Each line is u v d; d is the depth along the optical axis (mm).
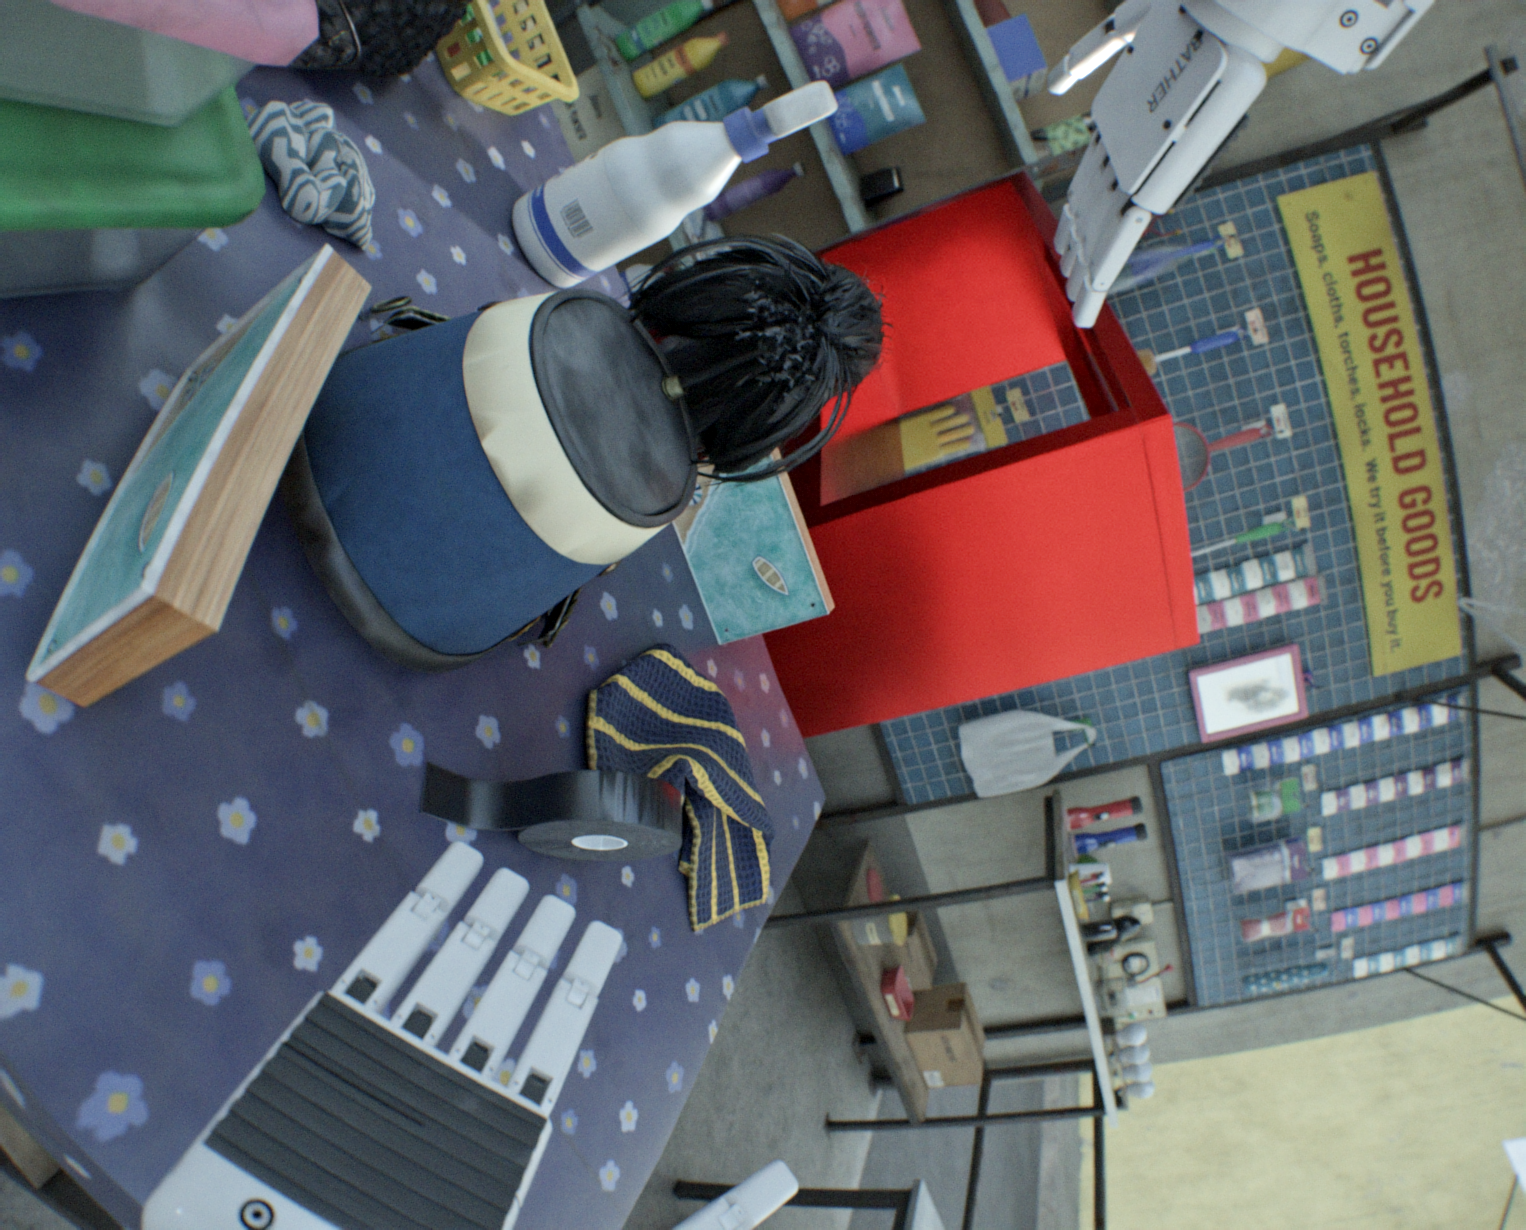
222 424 196
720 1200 223
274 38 186
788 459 397
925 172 1654
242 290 317
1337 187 1341
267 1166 148
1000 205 1282
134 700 242
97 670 202
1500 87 865
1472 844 1713
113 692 235
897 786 2217
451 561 311
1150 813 2039
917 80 1579
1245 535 1608
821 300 360
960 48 1522
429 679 379
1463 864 1728
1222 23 246
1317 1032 2088
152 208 206
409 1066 193
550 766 446
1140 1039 1804
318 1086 173
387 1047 194
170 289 282
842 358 381
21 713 204
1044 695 1979
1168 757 1931
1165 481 814
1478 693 1597
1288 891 1930
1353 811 1797
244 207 241
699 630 654
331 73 391
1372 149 1297
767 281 364
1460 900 1753
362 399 298
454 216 479
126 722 238
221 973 245
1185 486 1693
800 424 392
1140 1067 1851
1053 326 1455
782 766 735
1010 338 1488
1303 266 1427
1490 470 1457
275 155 329
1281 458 1595
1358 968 1919
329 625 331
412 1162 169
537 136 606
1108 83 330
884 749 2190
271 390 214
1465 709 1494
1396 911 1826
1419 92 1235
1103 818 1927
